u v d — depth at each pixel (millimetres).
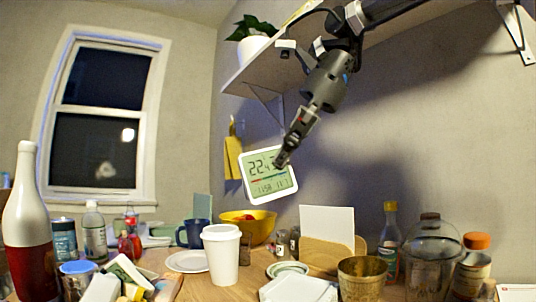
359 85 448
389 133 383
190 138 1307
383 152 393
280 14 749
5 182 412
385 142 390
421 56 310
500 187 183
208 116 1415
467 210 231
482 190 212
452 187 262
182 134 1274
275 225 699
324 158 537
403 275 295
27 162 138
